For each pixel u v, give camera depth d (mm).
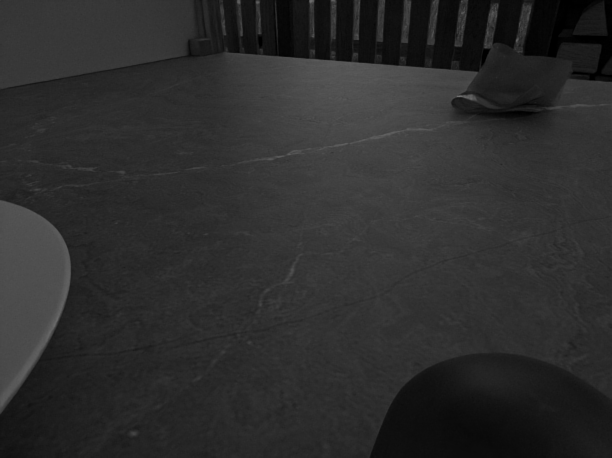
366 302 181
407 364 151
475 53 1872
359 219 244
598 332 164
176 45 782
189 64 721
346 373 148
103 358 156
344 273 199
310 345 160
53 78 618
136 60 722
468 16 1826
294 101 487
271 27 2293
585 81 557
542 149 339
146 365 153
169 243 224
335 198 268
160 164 323
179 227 239
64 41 619
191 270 203
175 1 758
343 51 2156
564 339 161
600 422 74
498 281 192
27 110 469
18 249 163
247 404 138
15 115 452
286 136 377
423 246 218
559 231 229
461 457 72
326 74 626
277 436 128
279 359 154
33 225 174
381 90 529
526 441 70
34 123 424
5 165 326
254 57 778
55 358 156
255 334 165
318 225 239
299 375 148
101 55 669
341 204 261
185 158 333
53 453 124
